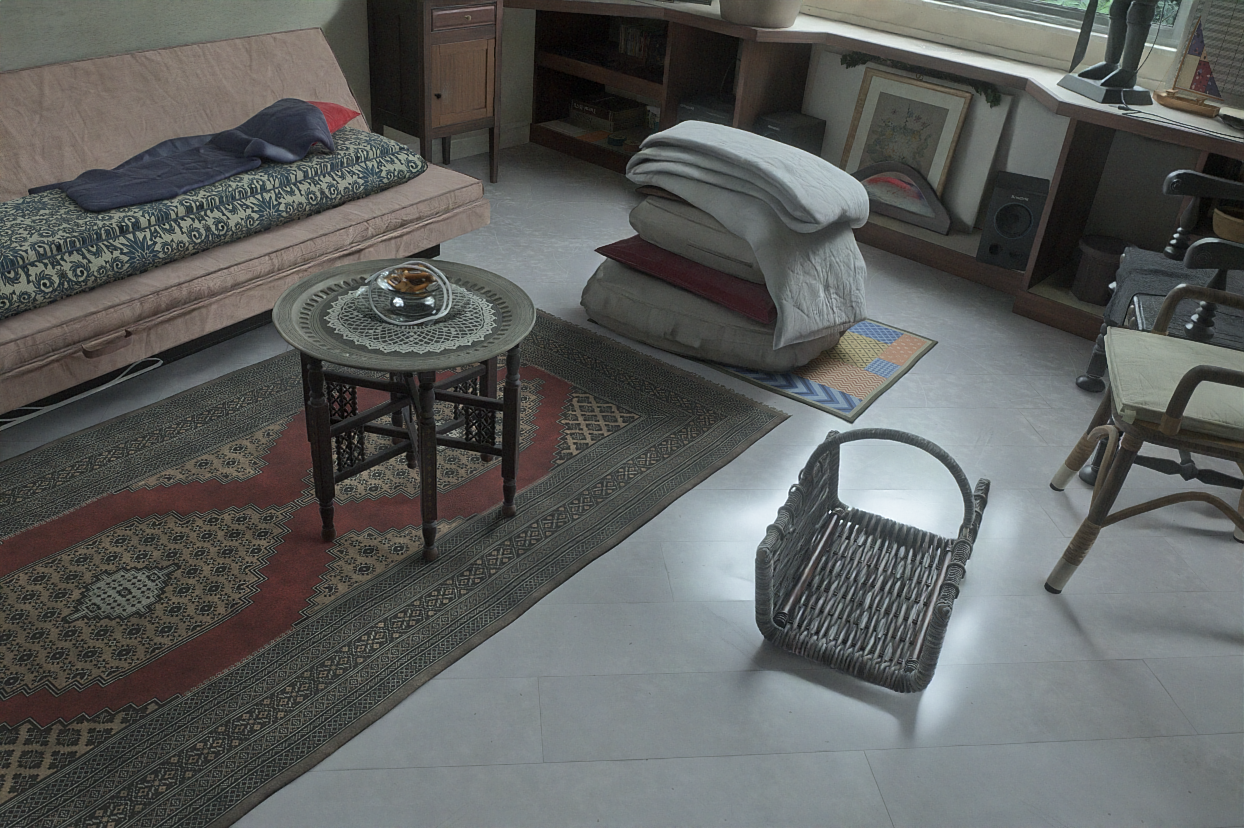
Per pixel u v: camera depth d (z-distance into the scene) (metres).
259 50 3.345
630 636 2.138
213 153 2.861
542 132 4.995
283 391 2.850
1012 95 3.973
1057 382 3.294
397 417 2.619
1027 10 3.881
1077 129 3.425
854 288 3.241
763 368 3.146
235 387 2.848
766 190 3.021
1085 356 3.478
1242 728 2.048
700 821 1.761
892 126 4.220
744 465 2.730
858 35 4.069
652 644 2.123
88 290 2.443
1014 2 3.902
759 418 2.934
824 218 2.964
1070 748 1.968
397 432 2.389
